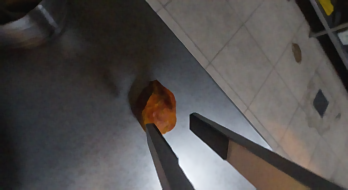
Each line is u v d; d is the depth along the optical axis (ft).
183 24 3.741
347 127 6.686
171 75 0.440
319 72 6.044
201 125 0.259
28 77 0.314
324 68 6.208
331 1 5.410
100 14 0.375
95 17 0.370
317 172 5.610
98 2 0.375
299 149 5.267
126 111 0.386
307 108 5.588
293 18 5.558
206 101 0.482
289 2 5.517
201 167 0.462
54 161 0.324
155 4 3.483
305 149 5.402
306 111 5.553
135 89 0.398
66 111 0.337
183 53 0.460
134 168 0.386
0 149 0.292
